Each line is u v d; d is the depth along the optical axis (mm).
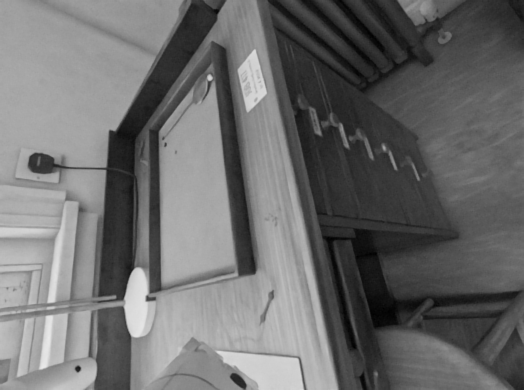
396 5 851
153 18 945
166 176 592
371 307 1026
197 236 455
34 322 650
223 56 465
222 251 393
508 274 846
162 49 560
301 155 344
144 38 1010
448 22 1068
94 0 864
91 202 733
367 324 393
